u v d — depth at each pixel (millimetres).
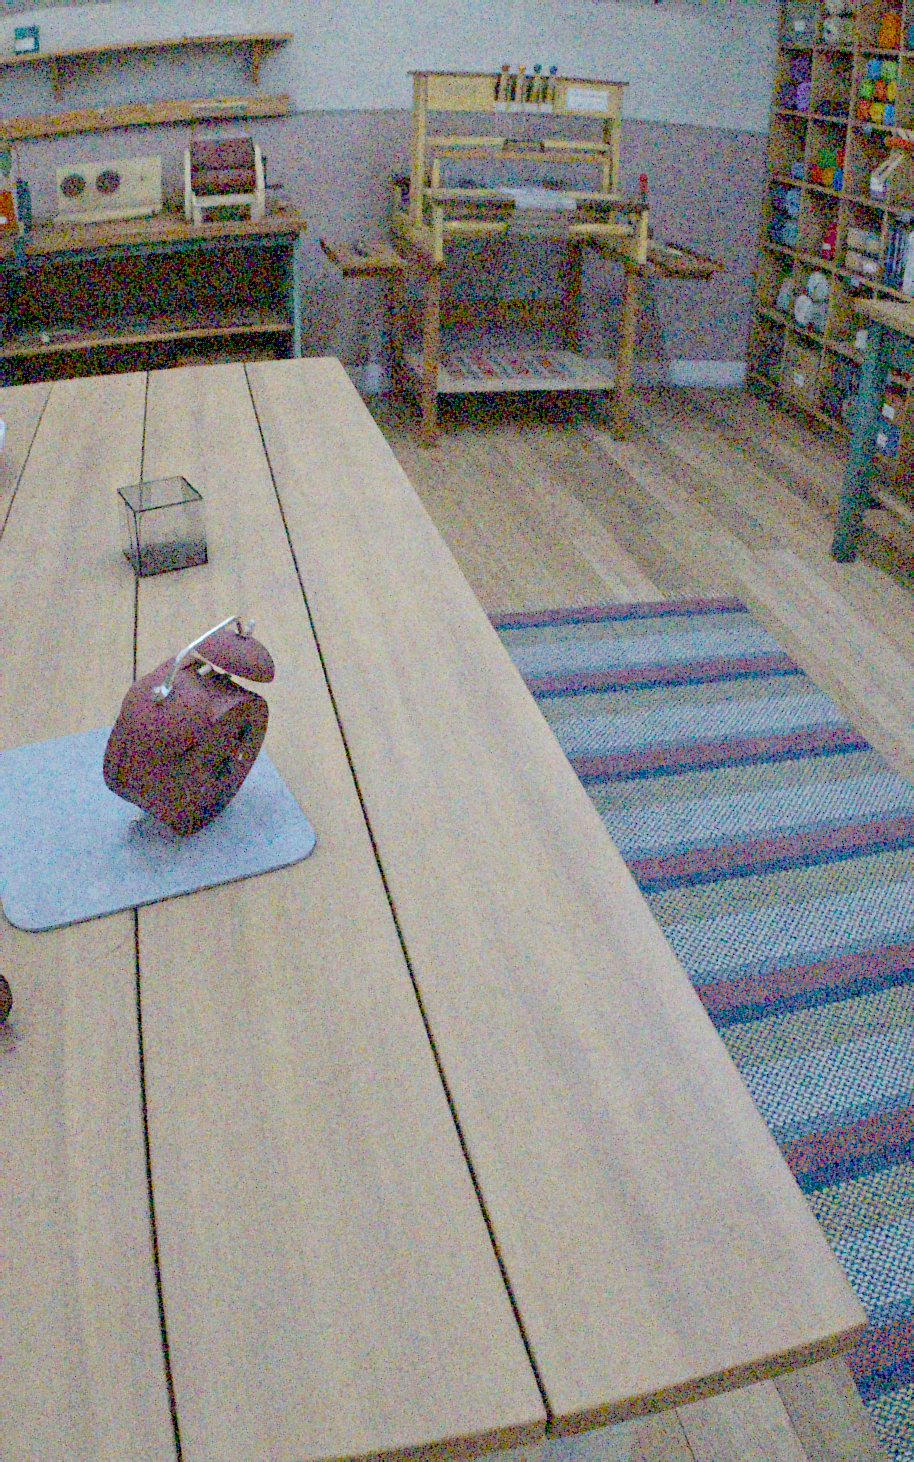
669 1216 542
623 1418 470
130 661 996
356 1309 493
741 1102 606
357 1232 530
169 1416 436
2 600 1096
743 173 4066
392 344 4067
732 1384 479
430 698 957
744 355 4539
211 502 1320
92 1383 445
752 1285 505
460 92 3255
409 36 3497
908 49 2990
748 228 4210
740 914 1829
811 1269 512
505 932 721
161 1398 443
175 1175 552
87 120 3366
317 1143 576
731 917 1822
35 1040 622
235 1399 447
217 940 704
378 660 1008
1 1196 528
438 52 3556
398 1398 453
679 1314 493
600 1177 563
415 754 886
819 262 3801
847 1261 1271
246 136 3330
